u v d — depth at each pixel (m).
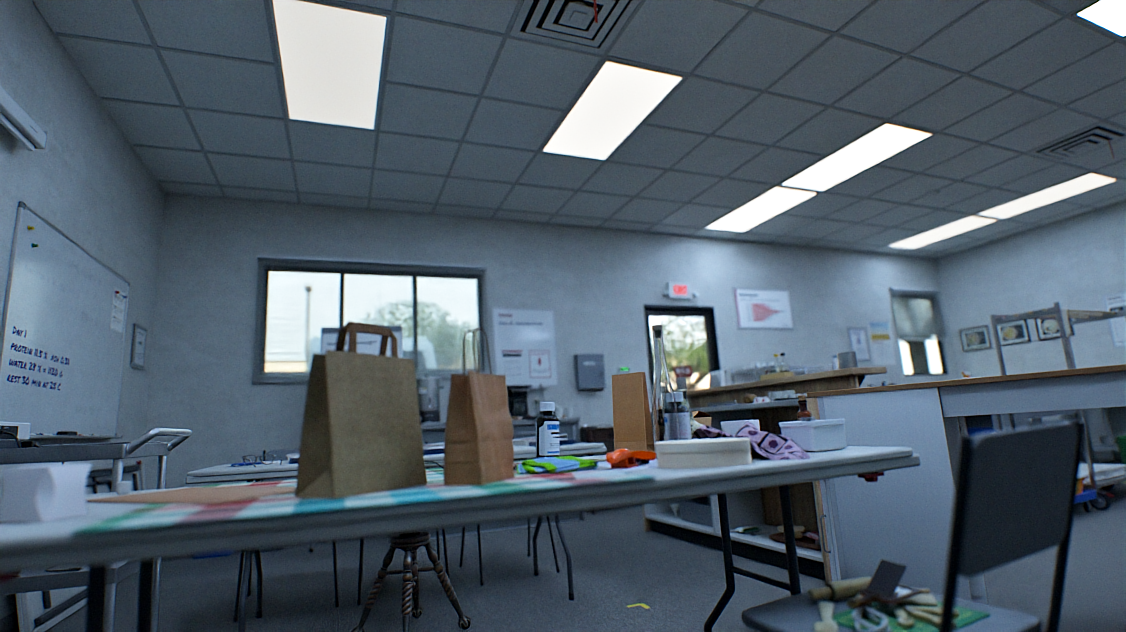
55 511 0.796
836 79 3.634
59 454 1.437
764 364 6.274
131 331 3.967
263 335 4.712
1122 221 6.210
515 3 2.825
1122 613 1.957
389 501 0.846
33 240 2.623
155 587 1.792
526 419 4.823
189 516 0.777
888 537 1.673
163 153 4.027
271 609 2.739
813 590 1.106
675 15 2.976
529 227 5.883
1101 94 3.928
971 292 7.838
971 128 4.372
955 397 1.617
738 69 3.480
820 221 6.405
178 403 4.408
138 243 4.075
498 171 4.695
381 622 2.478
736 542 3.311
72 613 2.763
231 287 4.718
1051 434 0.837
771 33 3.156
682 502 3.897
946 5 2.976
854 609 1.051
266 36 2.929
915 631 0.922
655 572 3.054
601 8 2.890
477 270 5.575
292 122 3.760
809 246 7.347
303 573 3.464
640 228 6.303
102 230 3.442
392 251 5.296
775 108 3.955
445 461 1.053
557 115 3.895
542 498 0.909
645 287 6.273
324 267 4.997
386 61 3.196
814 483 2.707
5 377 2.408
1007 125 4.345
